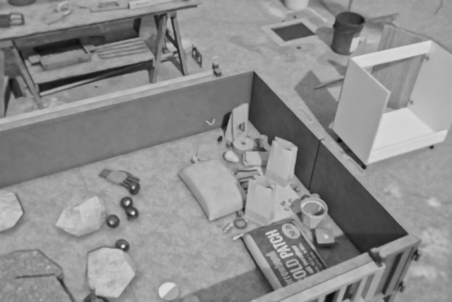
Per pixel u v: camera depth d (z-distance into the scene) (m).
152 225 3.052
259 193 2.956
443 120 4.518
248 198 3.038
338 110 4.479
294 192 3.305
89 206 2.937
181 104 3.435
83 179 3.288
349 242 3.045
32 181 3.251
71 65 4.761
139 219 3.079
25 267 2.690
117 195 3.207
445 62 4.347
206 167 3.293
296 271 2.772
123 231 3.008
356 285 2.465
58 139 3.164
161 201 3.192
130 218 3.044
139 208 3.141
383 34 4.653
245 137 3.596
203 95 3.474
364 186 2.800
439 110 4.532
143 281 2.774
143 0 4.564
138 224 3.052
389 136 4.573
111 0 4.495
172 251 2.926
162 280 2.785
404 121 4.741
